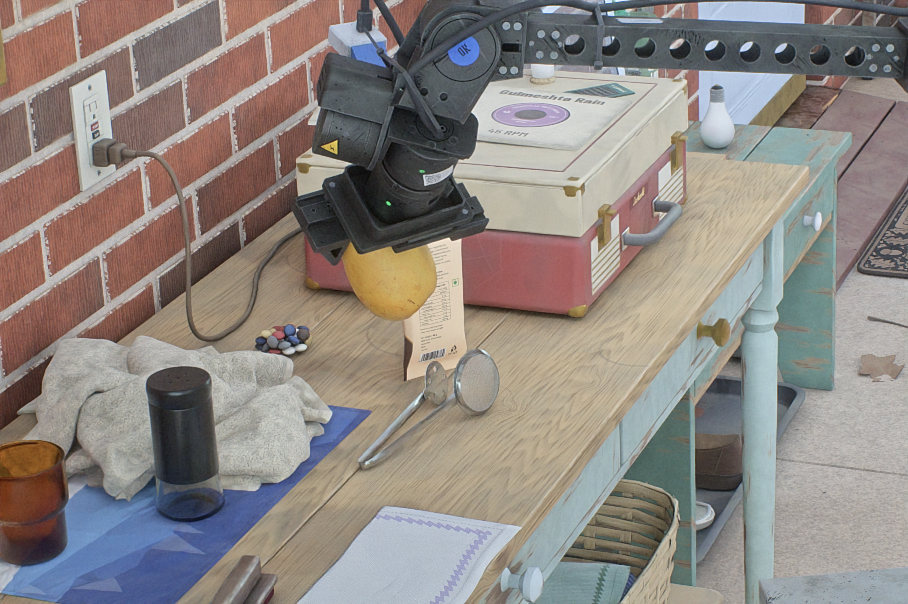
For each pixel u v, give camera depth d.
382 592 2.046
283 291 2.730
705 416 4.109
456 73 1.751
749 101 5.181
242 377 2.396
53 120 2.467
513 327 2.596
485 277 2.618
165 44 2.673
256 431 2.258
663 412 2.679
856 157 5.258
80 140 2.514
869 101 5.608
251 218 2.916
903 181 5.147
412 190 1.819
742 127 4.099
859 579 2.176
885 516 3.734
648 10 4.305
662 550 2.963
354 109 1.770
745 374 3.106
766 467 3.149
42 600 2.065
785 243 3.763
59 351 2.451
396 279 1.904
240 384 2.391
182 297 2.728
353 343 2.575
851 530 3.696
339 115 1.773
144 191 2.667
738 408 4.133
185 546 2.146
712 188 2.993
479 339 2.569
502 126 2.704
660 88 2.840
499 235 2.595
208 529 2.175
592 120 2.716
